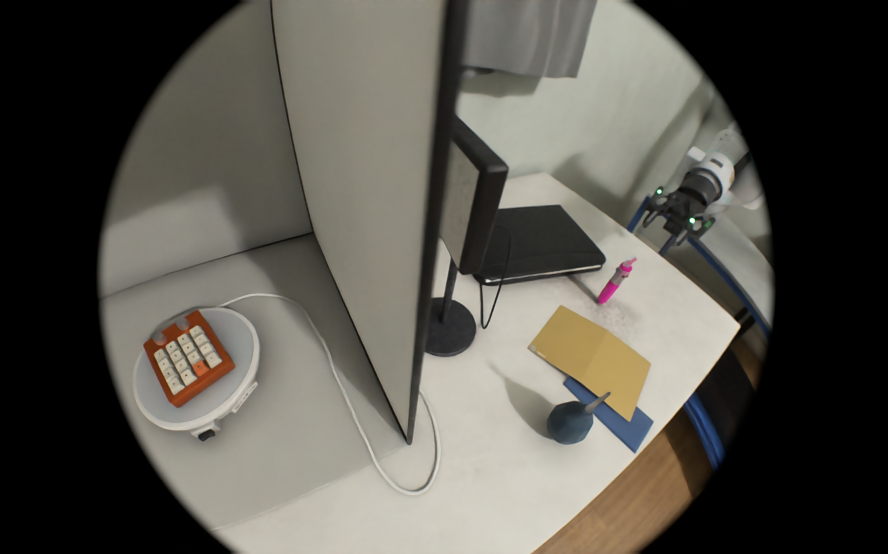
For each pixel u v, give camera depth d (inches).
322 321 20.01
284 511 12.56
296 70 11.64
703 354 21.12
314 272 22.97
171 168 16.80
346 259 14.13
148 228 18.23
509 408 17.30
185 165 17.21
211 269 22.09
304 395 16.49
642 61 34.70
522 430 16.47
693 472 40.49
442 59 3.14
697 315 24.00
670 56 36.43
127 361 15.98
